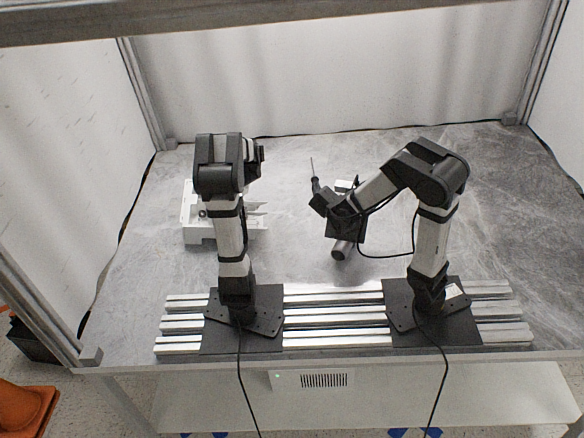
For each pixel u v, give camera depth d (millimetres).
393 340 968
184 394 1531
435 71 1530
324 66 1528
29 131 967
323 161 1573
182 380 1571
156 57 1512
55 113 1088
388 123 1681
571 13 1326
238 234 910
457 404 1418
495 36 1455
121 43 1432
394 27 1434
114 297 1195
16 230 919
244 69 1547
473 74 1542
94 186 1257
